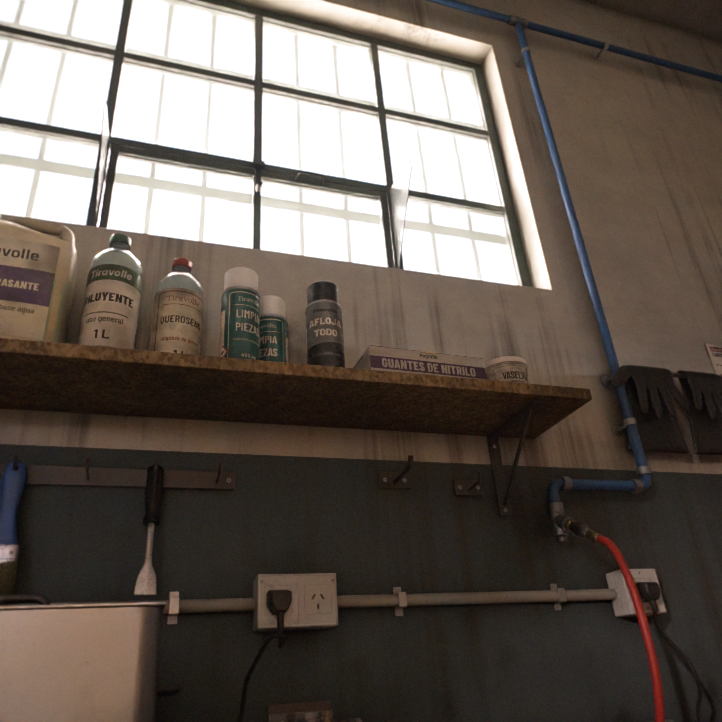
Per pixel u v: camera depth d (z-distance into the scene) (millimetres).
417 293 1419
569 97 1973
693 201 1919
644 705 1138
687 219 1866
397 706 1011
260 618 964
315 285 1160
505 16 1973
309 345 1111
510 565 1183
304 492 1127
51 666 571
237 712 940
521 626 1135
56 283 1000
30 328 946
